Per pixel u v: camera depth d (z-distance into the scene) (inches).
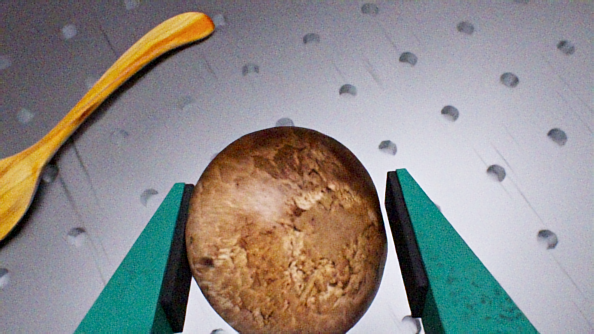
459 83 12.99
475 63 13.19
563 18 13.62
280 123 13.07
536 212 11.70
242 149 3.86
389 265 11.35
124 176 12.32
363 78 13.12
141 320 3.23
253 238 3.56
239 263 3.61
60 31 13.94
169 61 13.49
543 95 12.79
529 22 13.60
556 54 13.22
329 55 13.41
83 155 12.56
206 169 3.90
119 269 3.59
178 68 13.40
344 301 3.75
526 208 11.74
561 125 12.48
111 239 11.76
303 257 3.60
